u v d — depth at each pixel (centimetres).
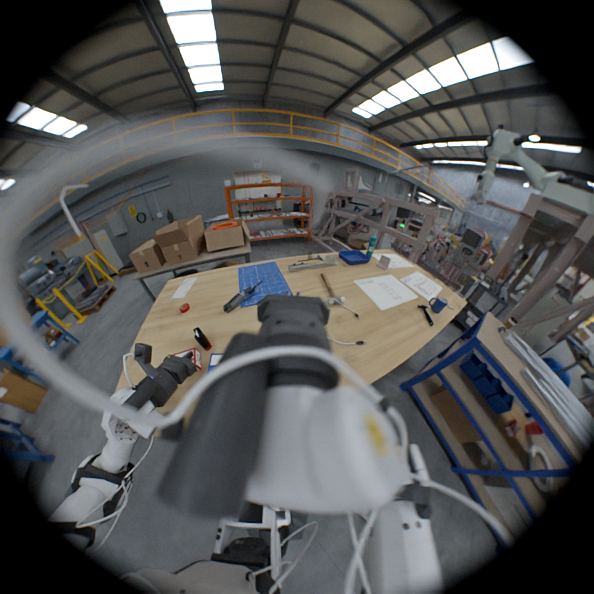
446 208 1021.6
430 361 107.3
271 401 7.0
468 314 147.0
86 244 178.1
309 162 434.9
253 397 5.8
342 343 54.4
